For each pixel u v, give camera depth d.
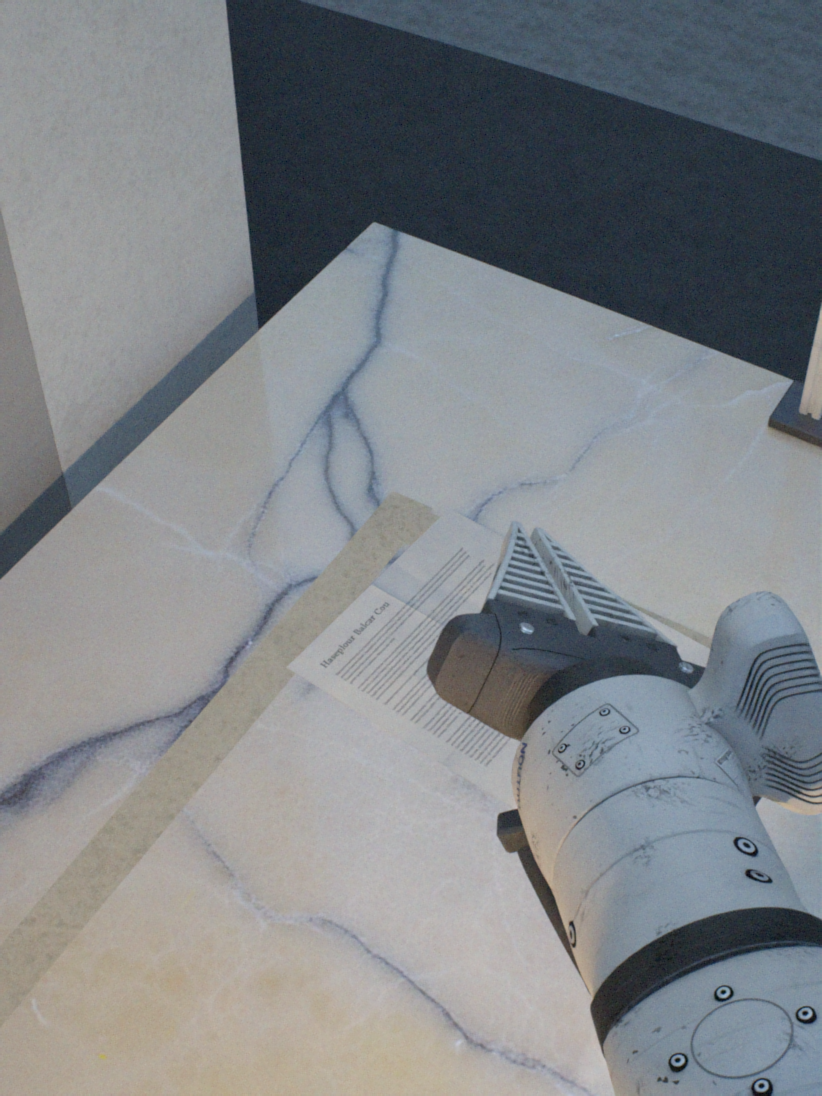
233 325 1.595
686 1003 0.398
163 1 1.289
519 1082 1.010
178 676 1.232
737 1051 0.375
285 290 2.879
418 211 3.041
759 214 3.043
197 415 1.430
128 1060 1.018
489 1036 1.032
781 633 0.510
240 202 1.518
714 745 0.513
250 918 1.091
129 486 1.370
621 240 2.983
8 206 1.220
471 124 3.244
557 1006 1.047
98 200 1.319
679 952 0.418
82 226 1.314
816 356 1.366
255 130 3.230
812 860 1.122
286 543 1.326
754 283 2.899
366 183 3.103
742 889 0.441
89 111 1.262
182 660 1.243
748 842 0.469
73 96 1.237
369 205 3.054
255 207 3.050
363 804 1.155
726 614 0.523
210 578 1.300
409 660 1.243
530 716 0.562
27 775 1.169
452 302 1.537
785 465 1.389
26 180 1.227
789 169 3.146
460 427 1.420
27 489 1.388
